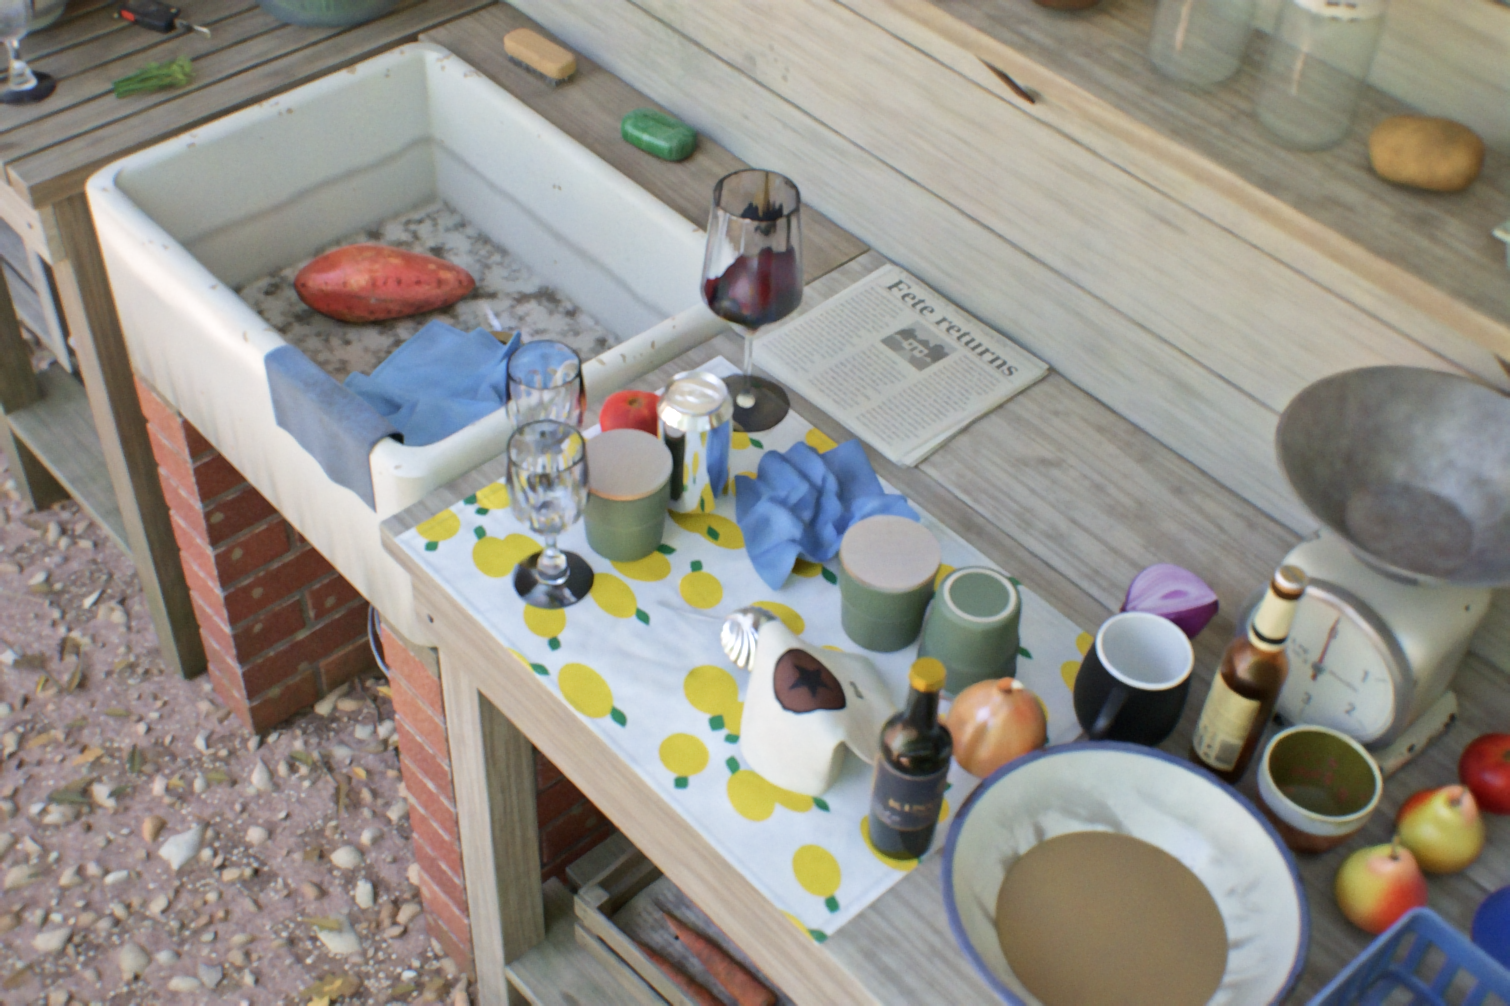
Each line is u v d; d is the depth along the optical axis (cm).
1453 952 129.5
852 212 196.2
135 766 247.9
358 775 248.4
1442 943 130.0
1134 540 166.8
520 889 199.9
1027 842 138.9
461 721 179.6
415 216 227.8
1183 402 172.1
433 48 215.1
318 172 214.2
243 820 244.3
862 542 152.2
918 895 139.4
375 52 220.1
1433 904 140.7
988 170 177.6
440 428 195.1
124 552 251.1
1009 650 149.6
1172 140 134.5
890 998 133.2
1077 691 148.3
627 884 210.8
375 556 179.3
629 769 147.3
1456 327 123.3
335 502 180.8
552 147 203.4
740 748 148.0
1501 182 132.4
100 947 230.1
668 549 163.4
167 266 186.1
